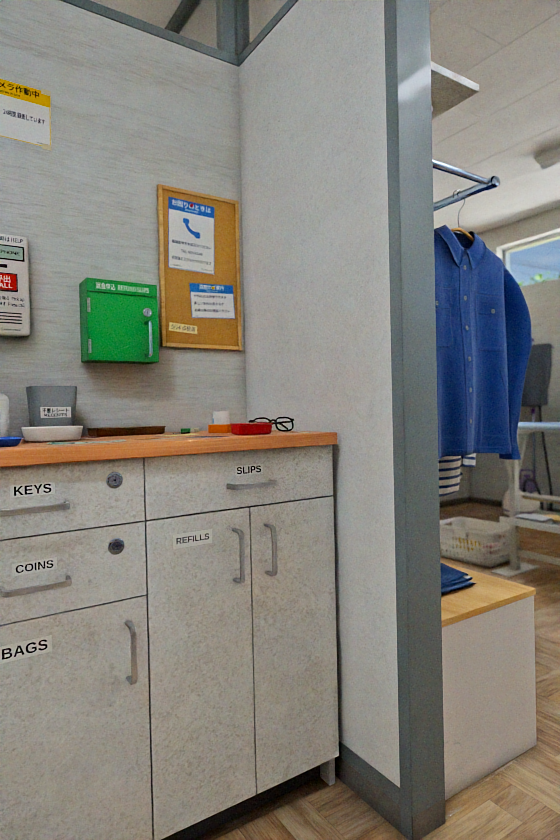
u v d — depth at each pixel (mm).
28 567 985
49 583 972
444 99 1462
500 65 2654
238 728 1220
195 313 1660
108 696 1063
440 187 4119
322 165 1411
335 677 1373
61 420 1349
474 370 1550
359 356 1310
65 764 1019
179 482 1145
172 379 1635
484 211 4651
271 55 1601
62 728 1016
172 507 1137
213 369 1710
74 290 1481
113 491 1070
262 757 1255
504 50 2542
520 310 1635
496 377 1595
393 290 1206
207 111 1702
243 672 1228
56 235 1457
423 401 1220
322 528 1352
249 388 1757
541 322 4730
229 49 1773
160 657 1121
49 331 1446
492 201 4427
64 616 1019
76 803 1029
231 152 1748
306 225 1476
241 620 1226
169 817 1131
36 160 1430
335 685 1373
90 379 1504
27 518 985
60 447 998
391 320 1213
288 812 1299
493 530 3440
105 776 1059
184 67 1660
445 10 2277
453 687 1344
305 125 1469
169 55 1634
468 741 1374
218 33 1790
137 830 1093
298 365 1524
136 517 1095
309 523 1330
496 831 1227
